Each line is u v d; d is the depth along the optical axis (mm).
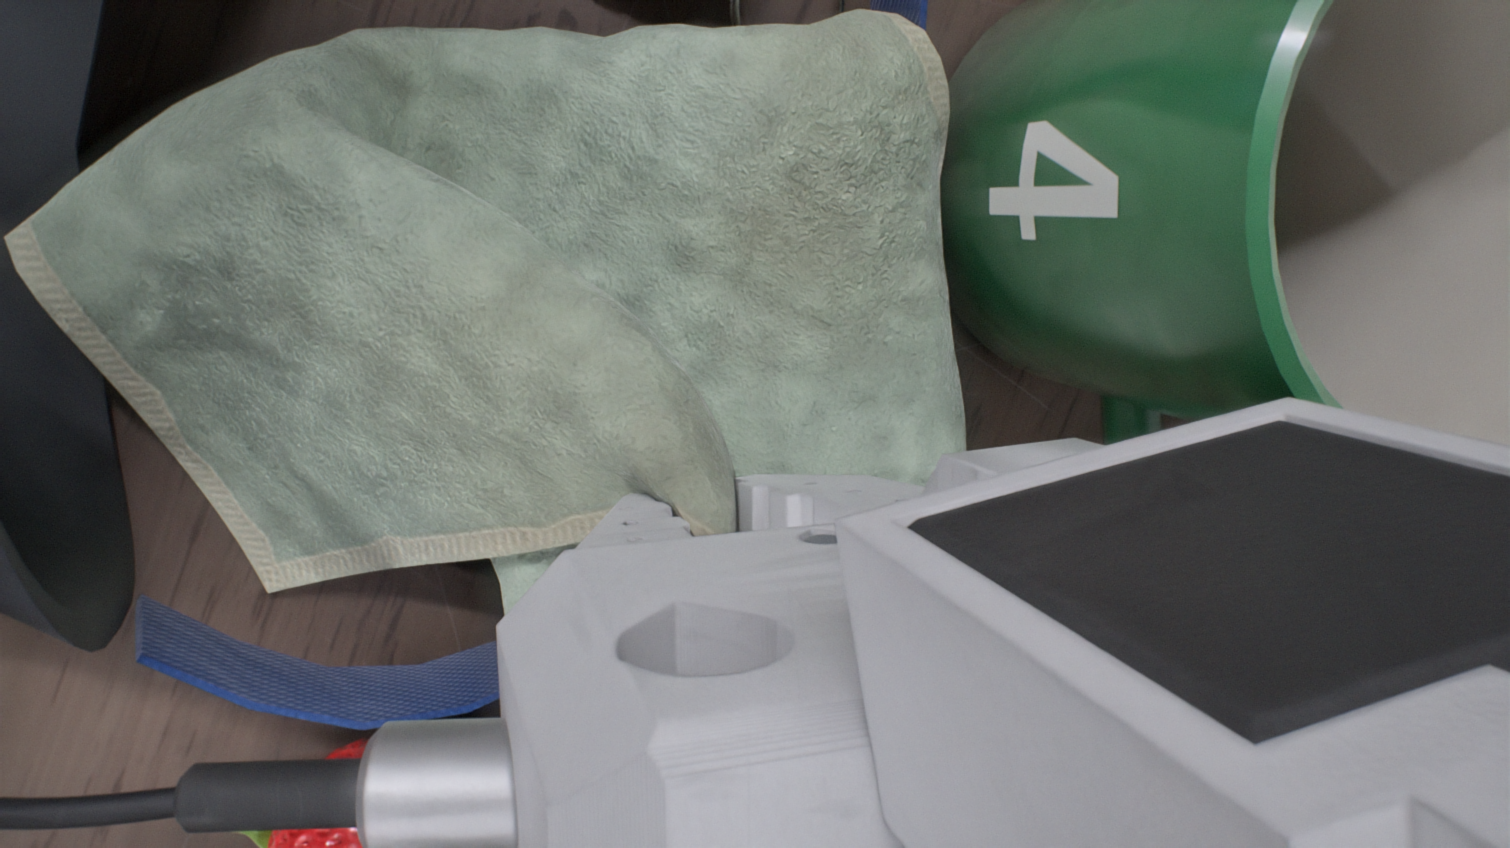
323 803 96
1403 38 199
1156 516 59
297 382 176
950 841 61
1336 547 52
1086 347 190
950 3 224
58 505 173
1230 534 55
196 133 165
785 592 91
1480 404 178
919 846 66
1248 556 53
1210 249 148
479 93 190
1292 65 137
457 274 161
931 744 60
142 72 184
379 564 190
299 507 190
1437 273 202
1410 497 56
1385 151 213
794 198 192
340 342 169
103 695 198
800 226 195
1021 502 64
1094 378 200
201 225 166
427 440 172
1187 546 55
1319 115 224
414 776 94
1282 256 234
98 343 176
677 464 155
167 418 184
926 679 58
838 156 190
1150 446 70
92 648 149
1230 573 51
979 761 54
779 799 70
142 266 170
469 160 193
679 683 75
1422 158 206
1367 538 52
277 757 209
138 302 172
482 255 161
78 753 198
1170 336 164
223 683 163
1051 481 68
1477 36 187
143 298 172
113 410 191
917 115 196
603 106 190
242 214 164
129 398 182
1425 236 206
